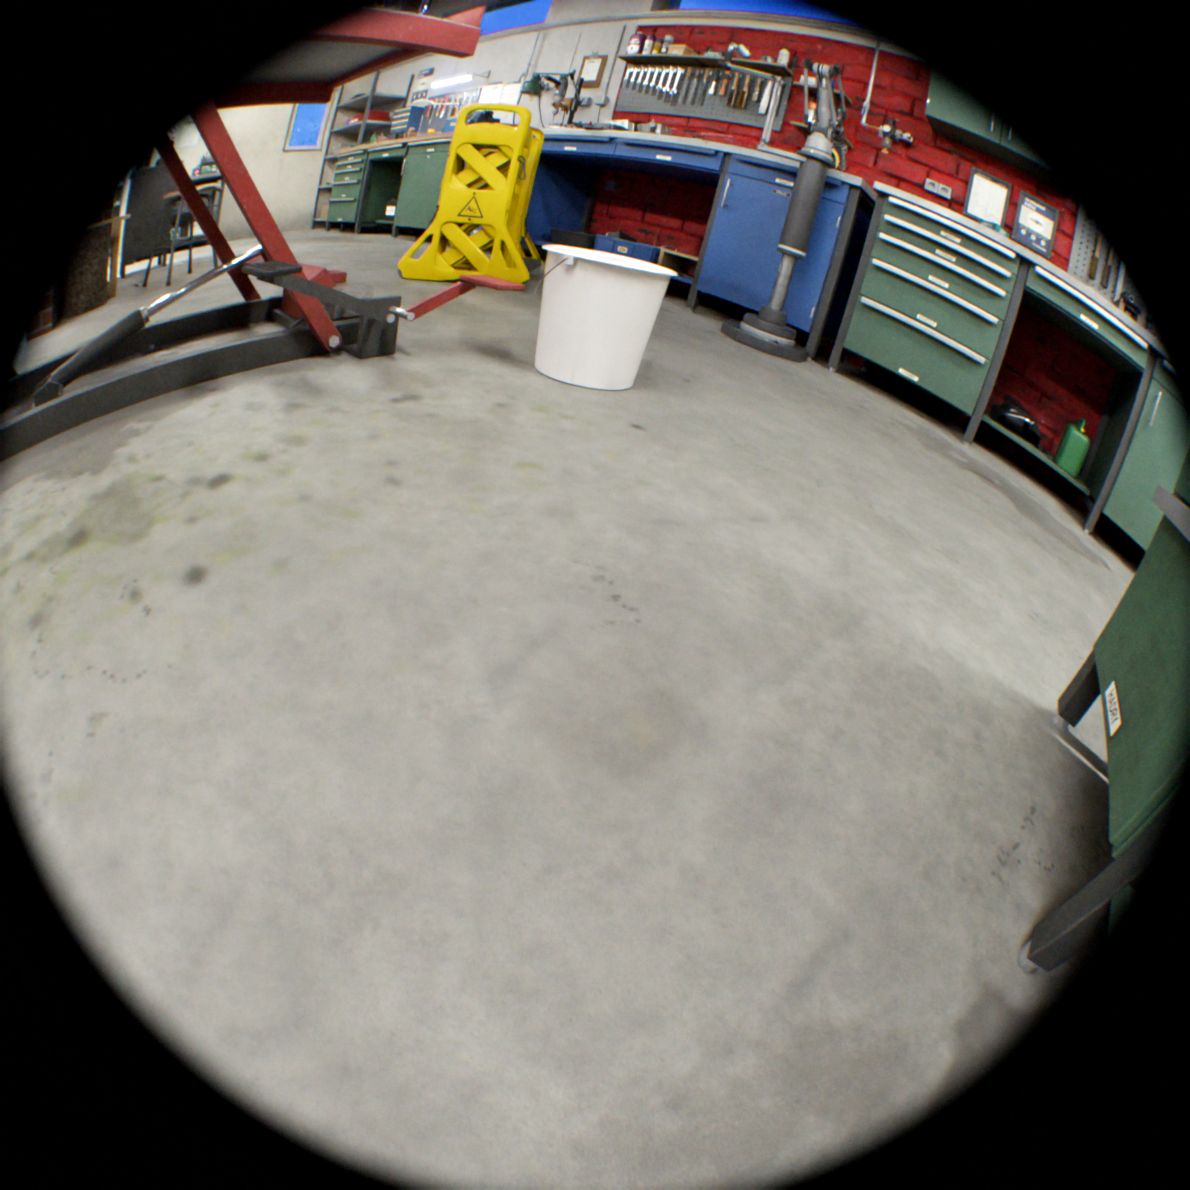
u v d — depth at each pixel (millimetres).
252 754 341
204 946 220
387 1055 210
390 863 312
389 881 301
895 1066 227
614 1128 197
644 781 407
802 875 359
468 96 3352
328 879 289
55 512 465
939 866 373
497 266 1911
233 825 293
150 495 540
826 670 553
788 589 660
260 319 1222
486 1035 236
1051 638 751
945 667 605
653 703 473
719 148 1933
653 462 864
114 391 681
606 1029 252
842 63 1738
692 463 896
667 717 463
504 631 504
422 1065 211
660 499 768
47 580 383
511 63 2981
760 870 359
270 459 656
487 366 1100
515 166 1663
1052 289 1291
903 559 814
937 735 504
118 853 237
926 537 919
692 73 2289
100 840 236
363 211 3818
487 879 320
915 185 1923
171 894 236
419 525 604
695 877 349
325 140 4117
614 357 1059
